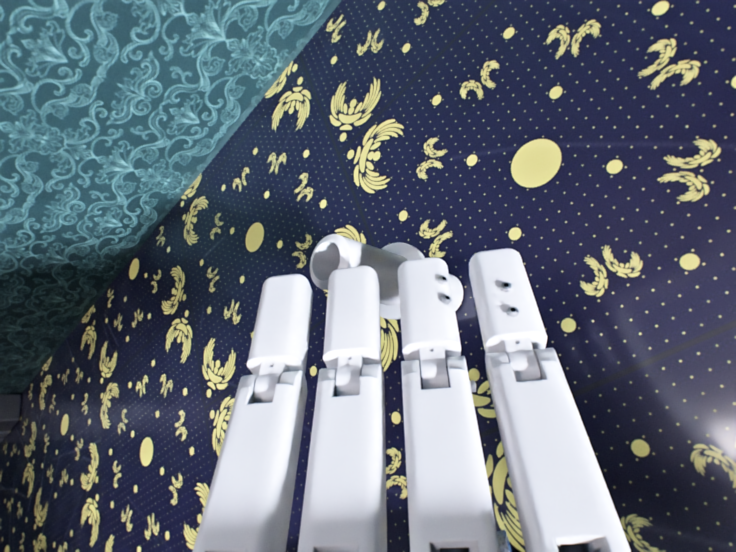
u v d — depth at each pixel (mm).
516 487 84
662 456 143
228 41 301
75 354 502
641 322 153
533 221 185
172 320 370
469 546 77
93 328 482
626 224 162
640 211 160
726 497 131
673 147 157
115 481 382
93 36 274
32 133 313
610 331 159
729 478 131
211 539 83
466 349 194
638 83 168
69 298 473
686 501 137
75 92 298
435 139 226
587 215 171
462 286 201
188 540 298
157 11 273
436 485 84
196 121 344
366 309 119
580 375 162
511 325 108
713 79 153
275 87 335
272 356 114
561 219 178
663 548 138
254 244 314
